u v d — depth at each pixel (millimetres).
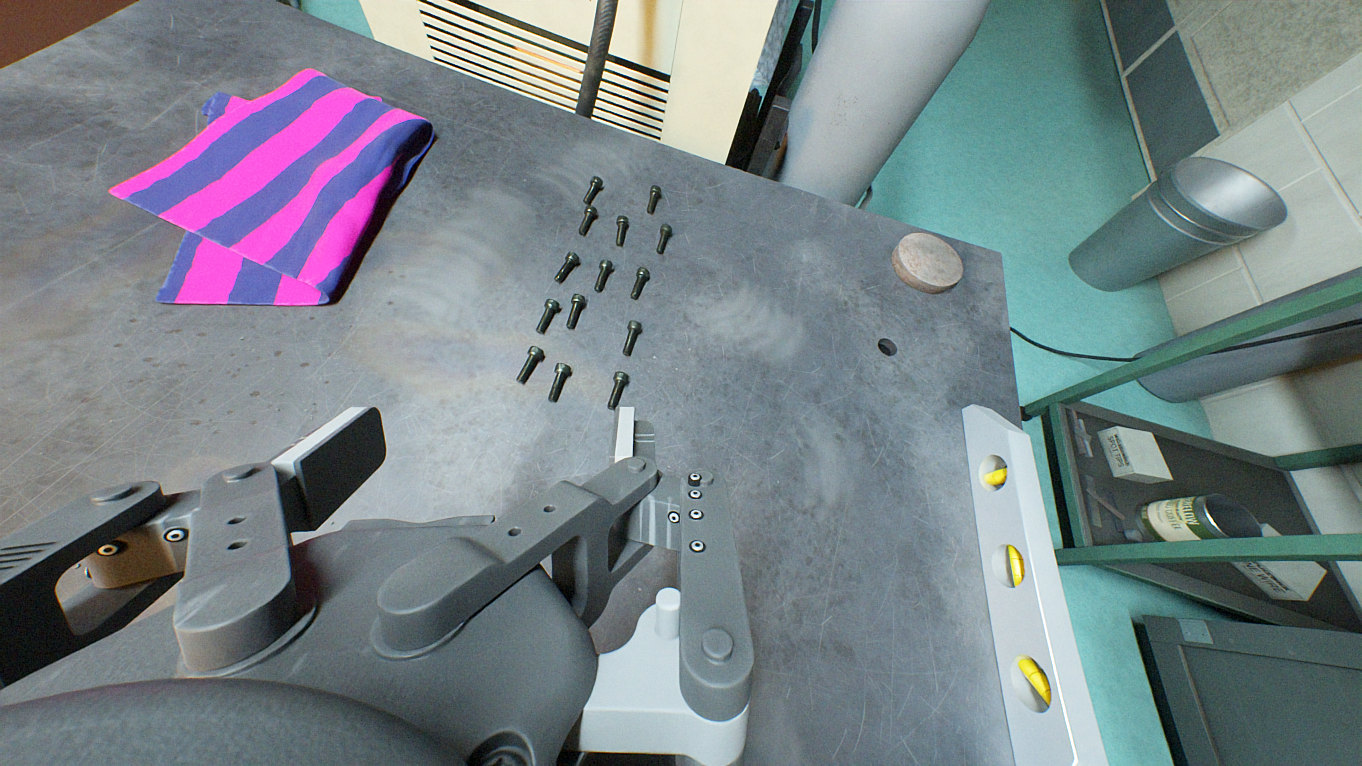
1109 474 1257
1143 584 1272
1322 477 1316
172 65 388
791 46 786
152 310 301
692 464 314
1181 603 1267
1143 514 1196
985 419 347
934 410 369
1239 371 1398
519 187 398
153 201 332
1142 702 1141
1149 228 1564
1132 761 1084
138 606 113
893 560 309
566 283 363
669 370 344
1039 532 295
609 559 122
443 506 277
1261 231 1603
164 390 282
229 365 294
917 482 338
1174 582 1151
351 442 150
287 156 361
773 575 292
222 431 277
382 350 313
